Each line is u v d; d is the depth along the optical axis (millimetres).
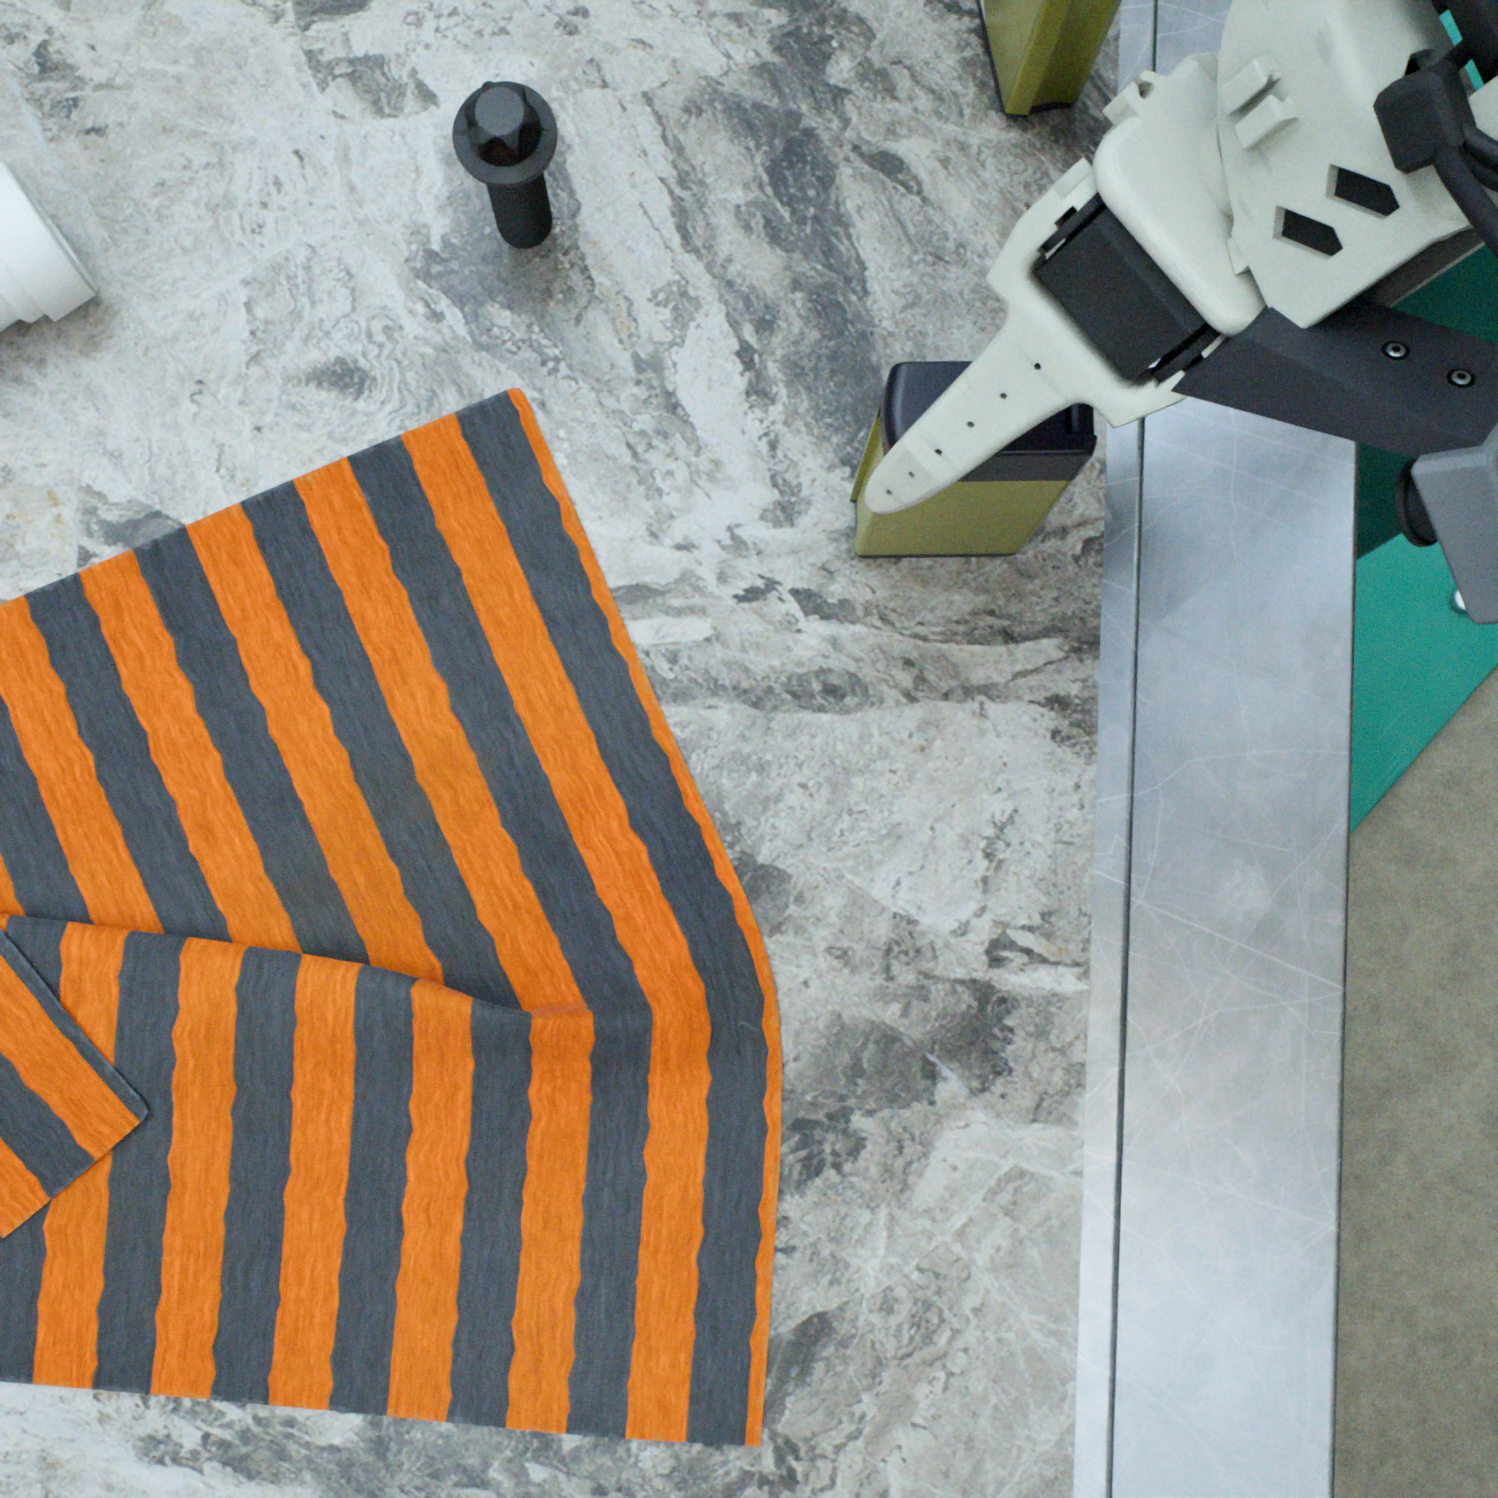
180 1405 526
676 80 548
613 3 550
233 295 544
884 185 547
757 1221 528
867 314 544
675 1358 526
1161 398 382
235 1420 525
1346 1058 1392
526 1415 524
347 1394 525
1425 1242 1384
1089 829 536
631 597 539
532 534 539
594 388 543
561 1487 525
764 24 549
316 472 540
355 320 544
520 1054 521
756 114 548
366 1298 526
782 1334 527
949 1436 526
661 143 547
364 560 538
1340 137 337
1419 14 339
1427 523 364
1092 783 537
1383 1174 1387
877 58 549
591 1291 527
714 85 548
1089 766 537
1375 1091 1391
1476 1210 1386
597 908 533
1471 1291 1382
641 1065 525
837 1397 526
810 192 546
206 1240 527
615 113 548
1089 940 534
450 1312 526
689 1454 525
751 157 547
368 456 540
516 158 483
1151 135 365
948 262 545
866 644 539
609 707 536
